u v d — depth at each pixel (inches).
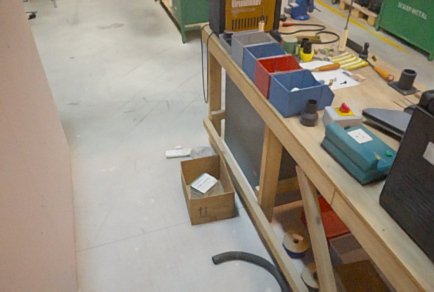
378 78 73.19
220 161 98.74
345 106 57.73
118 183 102.35
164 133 120.67
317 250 59.39
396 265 41.45
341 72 74.75
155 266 81.94
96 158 110.61
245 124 95.52
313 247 60.53
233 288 77.94
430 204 38.49
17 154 53.48
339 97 67.39
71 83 146.21
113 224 91.09
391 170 43.31
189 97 138.49
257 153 91.54
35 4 221.11
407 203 41.63
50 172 74.97
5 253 40.30
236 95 97.55
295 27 94.30
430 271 39.41
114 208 95.17
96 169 106.79
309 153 54.90
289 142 60.77
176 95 139.56
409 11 169.55
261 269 81.54
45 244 58.48
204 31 94.02
